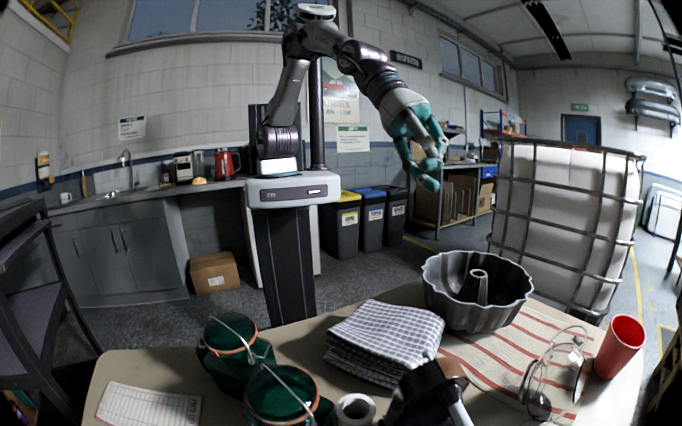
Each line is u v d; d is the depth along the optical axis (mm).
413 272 2032
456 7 2802
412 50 2736
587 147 675
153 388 238
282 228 846
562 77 3185
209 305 1565
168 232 1427
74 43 920
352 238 2344
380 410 256
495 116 3958
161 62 1537
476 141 3715
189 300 1593
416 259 2276
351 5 2178
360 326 378
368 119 2631
